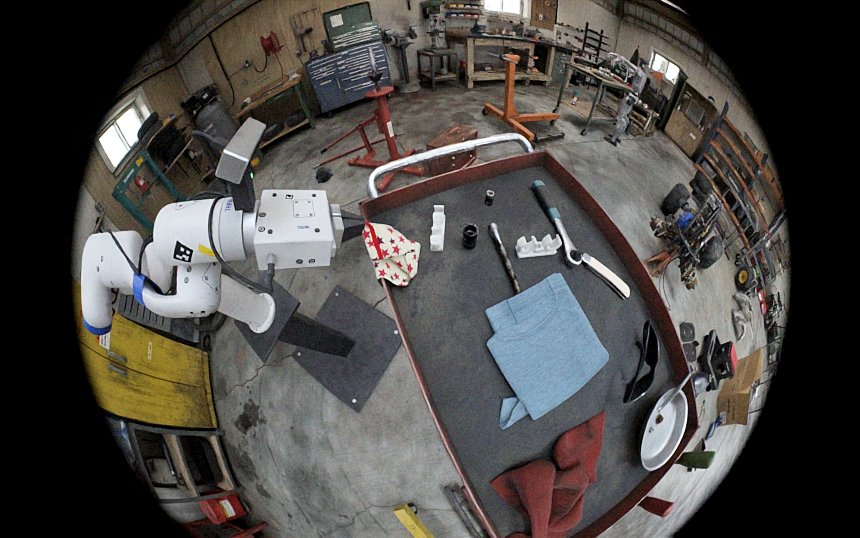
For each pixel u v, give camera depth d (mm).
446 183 414
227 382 989
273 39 1164
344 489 715
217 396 929
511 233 372
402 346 1086
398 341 1086
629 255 303
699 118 1191
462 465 215
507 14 1797
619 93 2895
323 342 825
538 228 373
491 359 283
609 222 329
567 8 1482
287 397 968
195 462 469
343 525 575
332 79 1965
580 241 354
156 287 145
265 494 608
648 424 173
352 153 1917
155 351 526
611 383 237
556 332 282
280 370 1044
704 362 607
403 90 2619
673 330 217
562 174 404
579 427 215
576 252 313
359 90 2262
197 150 1523
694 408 130
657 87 1876
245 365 1054
